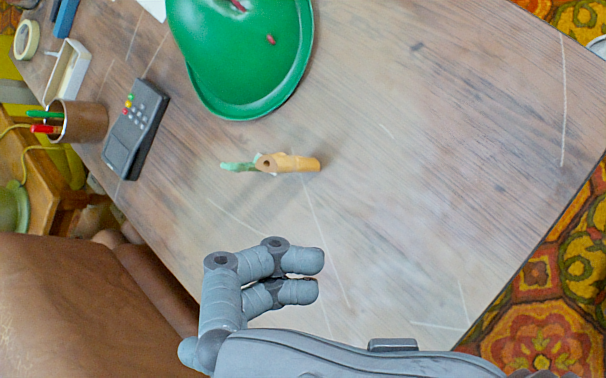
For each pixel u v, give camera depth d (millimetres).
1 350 622
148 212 822
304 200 661
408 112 584
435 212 570
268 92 679
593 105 474
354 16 617
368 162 613
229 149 726
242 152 713
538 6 1161
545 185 505
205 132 750
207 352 149
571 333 1137
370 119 610
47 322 628
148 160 819
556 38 491
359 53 615
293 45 651
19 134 1147
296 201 668
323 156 645
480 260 543
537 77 505
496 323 1241
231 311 165
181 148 777
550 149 501
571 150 489
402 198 591
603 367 1089
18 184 1092
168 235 797
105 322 706
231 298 171
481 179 541
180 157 779
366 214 616
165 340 775
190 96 766
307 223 660
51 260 739
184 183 775
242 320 187
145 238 828
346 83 625
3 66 1984
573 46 482
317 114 648
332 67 635
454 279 559
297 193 667
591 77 474
